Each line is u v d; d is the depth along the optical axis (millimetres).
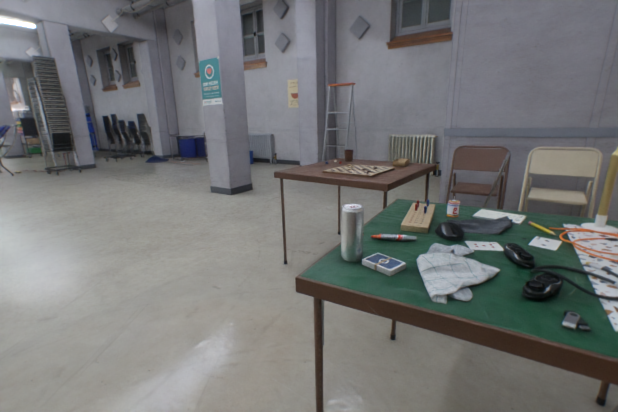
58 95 6925
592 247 891
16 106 17924
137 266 2528
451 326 615
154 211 4069
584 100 2463
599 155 2319
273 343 1622
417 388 1326
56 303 2032
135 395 1330
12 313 1939
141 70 10250
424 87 5668
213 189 5016
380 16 5810
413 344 1584
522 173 2794
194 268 2472
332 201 4302
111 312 1920
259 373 1430
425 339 1616
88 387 1377
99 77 12008
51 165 8968
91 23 7778
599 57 2367
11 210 4302
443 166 3149
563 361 532
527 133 2703
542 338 547
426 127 5805
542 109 2616
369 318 1802
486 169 2700
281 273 2358
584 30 2380
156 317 1860
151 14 8893
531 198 2334
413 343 1591
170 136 9788
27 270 2508
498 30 2661
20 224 3682
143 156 10611
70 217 3906
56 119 6948
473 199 3067
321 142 6611
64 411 1267
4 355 1588
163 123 9611
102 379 1418
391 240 994
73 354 1577
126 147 10918
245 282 2241
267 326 1758
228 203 4354
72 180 6480
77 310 1949
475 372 1400
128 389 1361
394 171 2189
